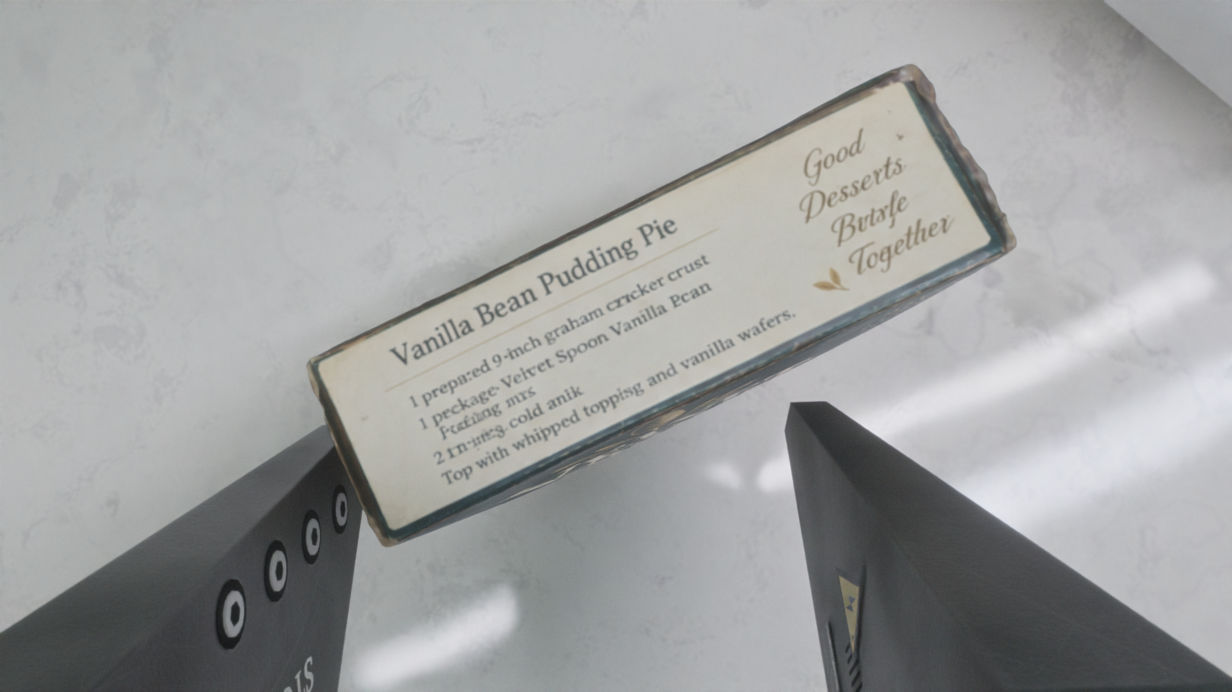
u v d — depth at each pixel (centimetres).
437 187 24.1
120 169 24.7
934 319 23.0
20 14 25.1
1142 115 22.9
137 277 24.5
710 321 14.5
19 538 24.4
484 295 14.8
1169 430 22.5
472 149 24.0
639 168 23.7
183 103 24.7
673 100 23.7
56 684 8.5
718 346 14.5
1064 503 22.6
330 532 15.2
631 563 23.2
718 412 23.3
